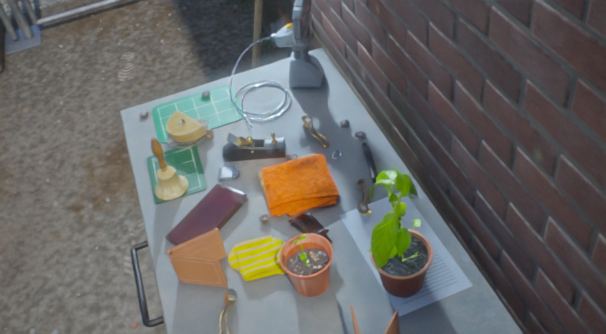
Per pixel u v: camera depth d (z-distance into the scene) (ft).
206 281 4.290
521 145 3.722
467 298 3.962
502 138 3.901
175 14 11.494
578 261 3.513
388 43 5.332
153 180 5.141
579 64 2.935
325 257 4.100
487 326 3.806
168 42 10.833
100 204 8.203
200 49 10.531
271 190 4.745
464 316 3.875
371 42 5.753
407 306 3.980
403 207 3.529
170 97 5.944
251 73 6.038
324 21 7.050
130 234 7.748
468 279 4.060
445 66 4.384
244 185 4.963
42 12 12.288
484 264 4.859
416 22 4.601
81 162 8.866
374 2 5.312
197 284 4.336
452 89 4.391
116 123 9.398
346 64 6.777
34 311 7.111
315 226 4.406
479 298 3.950
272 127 5.420
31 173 8.848
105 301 7.071
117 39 11.148
